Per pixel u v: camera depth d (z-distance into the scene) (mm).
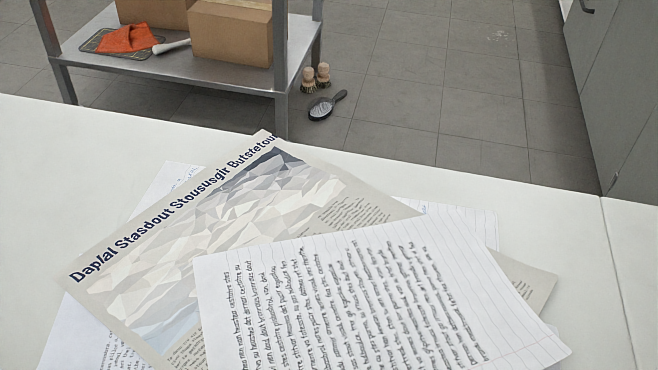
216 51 1802
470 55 2414
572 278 377
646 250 399
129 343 321
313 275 365
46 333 327
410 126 1999
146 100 2049
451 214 416
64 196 414
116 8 1947
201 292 348
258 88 1713
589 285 373
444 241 394
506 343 329
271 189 427
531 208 427
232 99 2077
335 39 2465
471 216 417
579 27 2159
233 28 1725
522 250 394
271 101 2078
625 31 1651
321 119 1996
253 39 1734
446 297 357
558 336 341
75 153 452
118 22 2003
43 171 434
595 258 391
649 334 345
